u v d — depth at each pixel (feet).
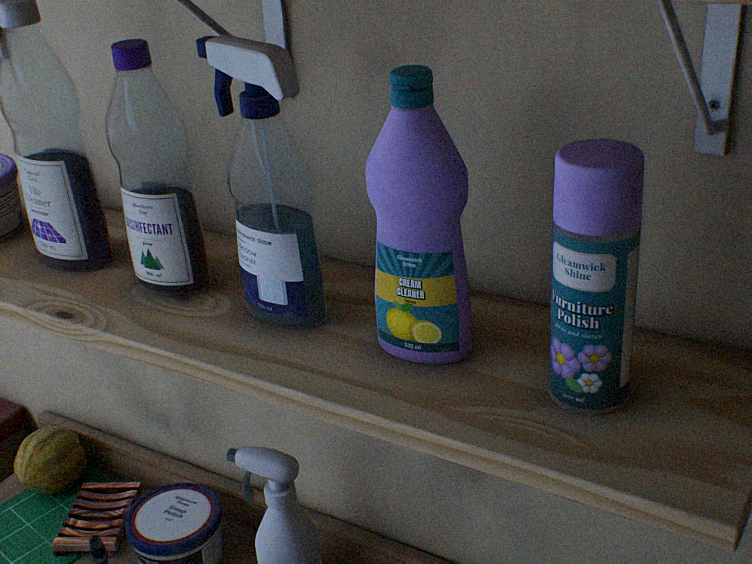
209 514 3.993
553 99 2.685
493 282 3.066
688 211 2.627
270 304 2.947
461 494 3.566
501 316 2.950
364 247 3.279
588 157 2.248
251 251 2.902
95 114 3.678
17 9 3.025
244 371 2.779
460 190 2.502
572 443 2.404
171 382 4.185
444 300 2.639
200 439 4.260
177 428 4.313
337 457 3.836
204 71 3.300
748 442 2.367
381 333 2.790
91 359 4.421
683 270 2.711
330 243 3.351
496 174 2.885
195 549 3.893
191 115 3.423
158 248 3.110
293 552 3.620
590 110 2.643
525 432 2.454
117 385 4.406
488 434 2.456
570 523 3.351
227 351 2.879
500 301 3.029
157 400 4.297
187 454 4.362
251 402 3.963
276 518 3.610
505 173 2.868
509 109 2.768
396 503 3.775
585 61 2.590
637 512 2.238
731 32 2.349
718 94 2.430
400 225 2.576
